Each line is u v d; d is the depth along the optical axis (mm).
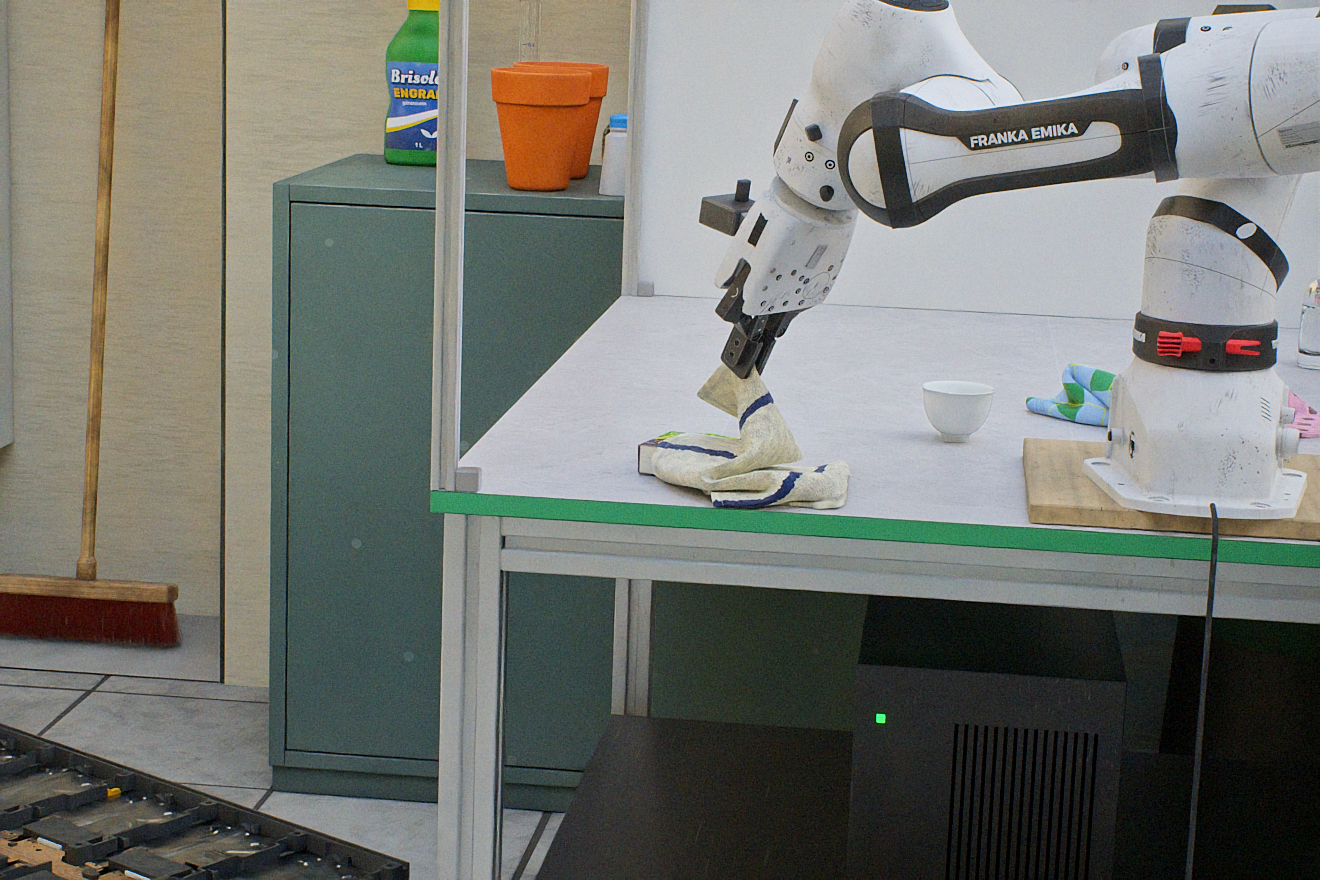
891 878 2659
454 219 2091
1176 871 2874
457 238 2094
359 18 4003
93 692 4174
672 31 3249
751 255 2087
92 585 4405
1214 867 2891
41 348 4586
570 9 3961
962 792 2632
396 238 3547
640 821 2968
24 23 4477
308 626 3670
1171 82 1828
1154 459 2093
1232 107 1815
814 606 3576
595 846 2883
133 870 3006
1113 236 3233
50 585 4414
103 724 4012
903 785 2639
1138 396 2147
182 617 4628
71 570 4660
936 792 2636
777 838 2929
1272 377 2155
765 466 2258
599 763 3168
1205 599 2087
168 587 4399
